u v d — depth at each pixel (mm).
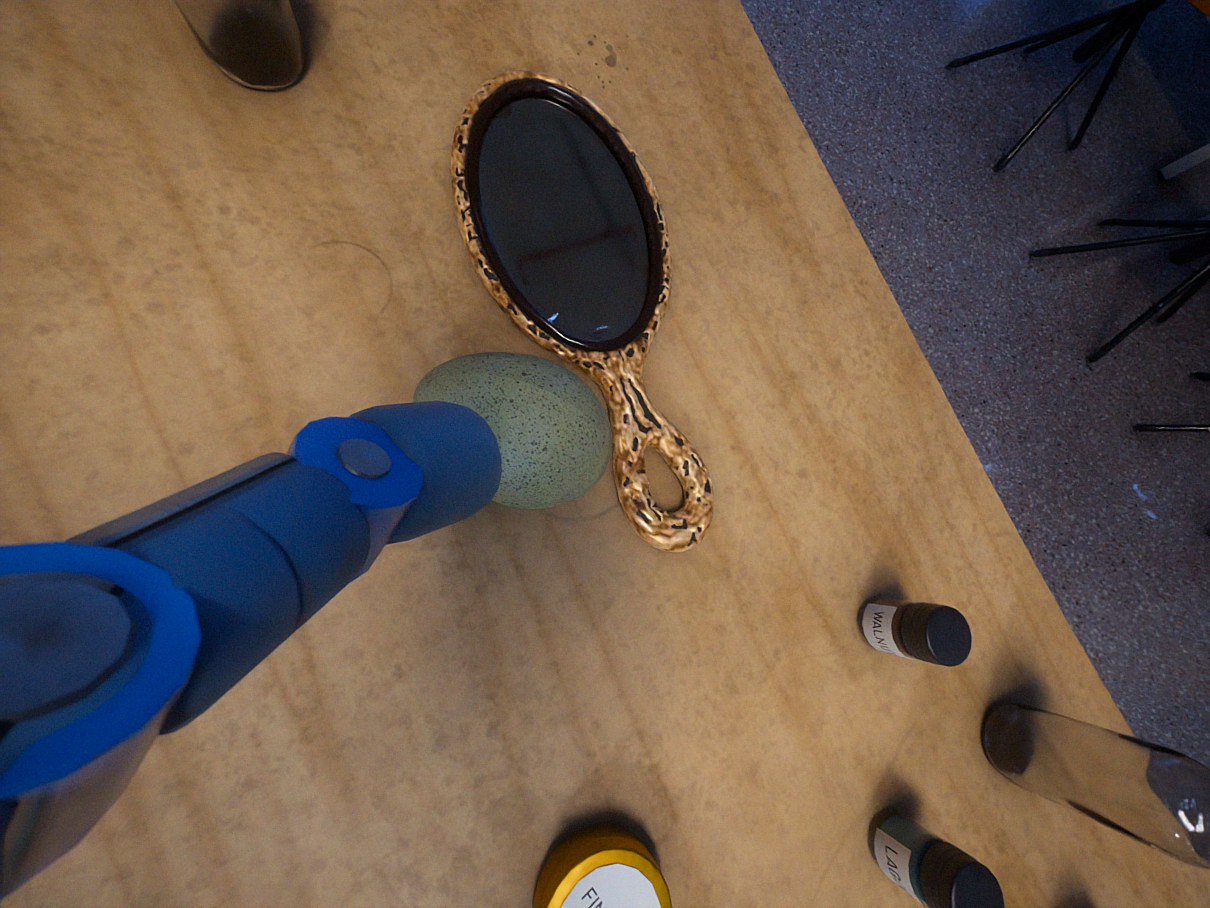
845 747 251
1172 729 1461
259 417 206
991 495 308
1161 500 1635
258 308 214
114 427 193
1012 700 284
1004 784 272
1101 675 1432
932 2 1789
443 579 214
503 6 276
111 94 214
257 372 209
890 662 267
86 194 205
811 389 285
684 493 248
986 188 1693
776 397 278
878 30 1688
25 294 193
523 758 210
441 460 74
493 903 198
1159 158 1981
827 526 272
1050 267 1707
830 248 309
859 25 1667
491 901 198
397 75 251
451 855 197
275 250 220
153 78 220
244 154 224
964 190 1662
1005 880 261
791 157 314
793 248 301
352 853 188
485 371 183
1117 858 282
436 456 73
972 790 266
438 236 242
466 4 270
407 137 247
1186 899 289
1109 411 1652
